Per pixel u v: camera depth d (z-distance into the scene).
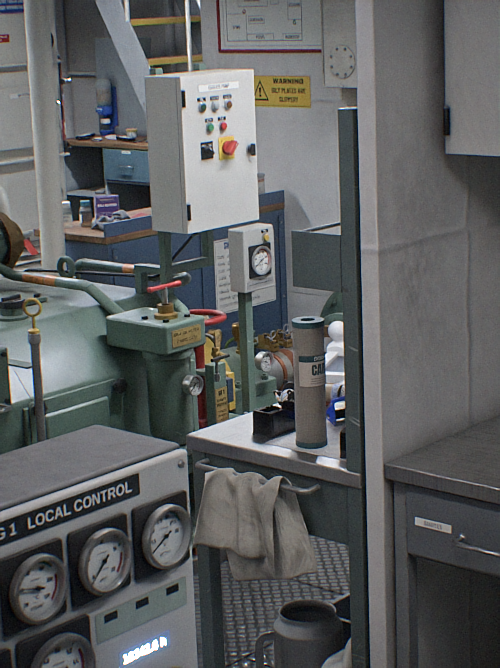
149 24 8.844
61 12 10.105
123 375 4.548
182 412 4.496
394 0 2.631
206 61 6.530
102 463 1.488
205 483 2.957
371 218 2.679
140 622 1.514
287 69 6.239
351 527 2.851
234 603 4.400
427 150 2.757
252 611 4.339
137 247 5.726
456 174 2.835
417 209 2.757
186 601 1.561
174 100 4.454
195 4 9.237
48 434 4.326
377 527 2.808
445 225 2.829
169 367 4.454
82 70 10.093
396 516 2.798
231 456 3.022
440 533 2.727
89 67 10.042
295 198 6.344
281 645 3.253
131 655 1.510
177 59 8.872
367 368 2.750
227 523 2.997
